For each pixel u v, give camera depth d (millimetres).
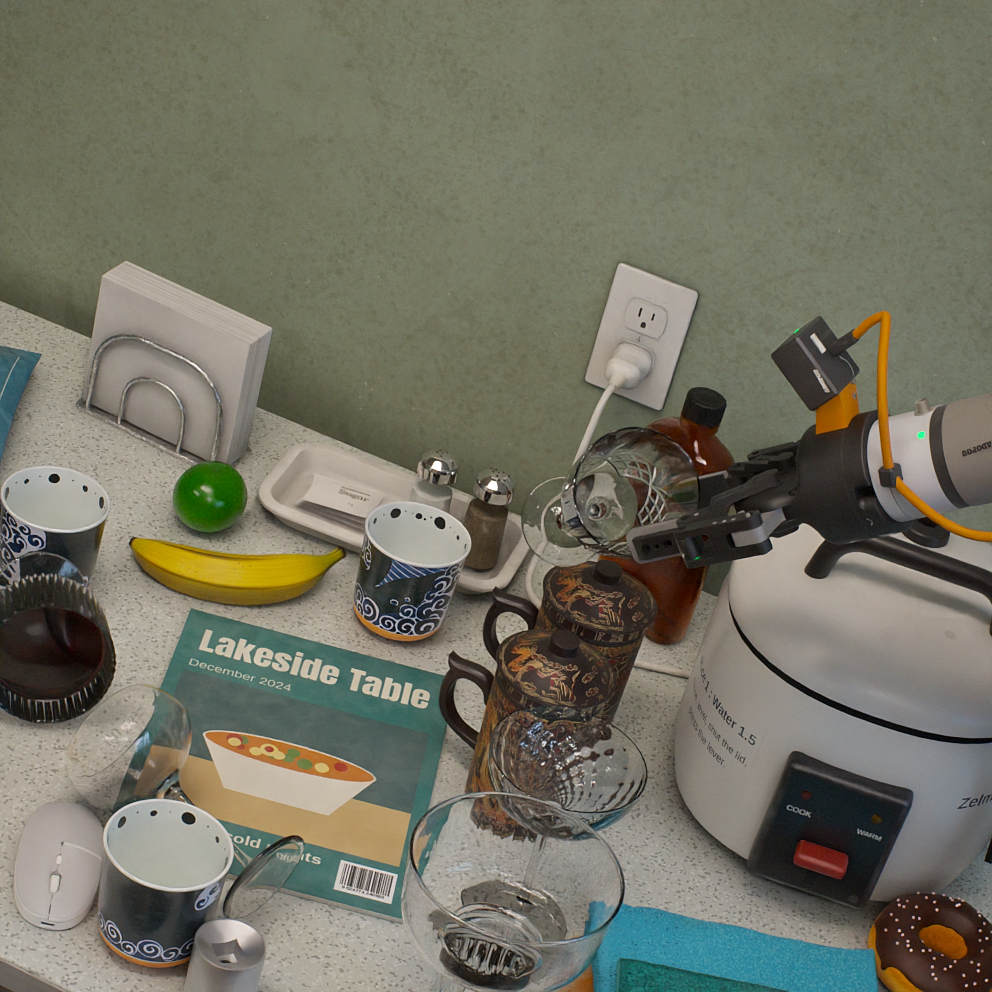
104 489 1763
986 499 1362
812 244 1845
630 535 1463
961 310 1825
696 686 1709
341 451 2002
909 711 1585
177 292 1946
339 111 1939
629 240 1900
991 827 1691
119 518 1887
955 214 1791
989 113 1744
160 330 1939
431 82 1897
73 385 2031
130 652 1752
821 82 1781
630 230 1896
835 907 1697
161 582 1825
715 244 1875
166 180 2029
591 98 1855
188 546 1828
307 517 1911
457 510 1985
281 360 2072
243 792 1647
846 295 1855
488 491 1892
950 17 1720
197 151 2004
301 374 2071
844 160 1803
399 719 1754
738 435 1947
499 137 1899
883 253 1827
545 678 1623
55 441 1955
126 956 1476
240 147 1988
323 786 1672
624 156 1868
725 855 1718
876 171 1798
